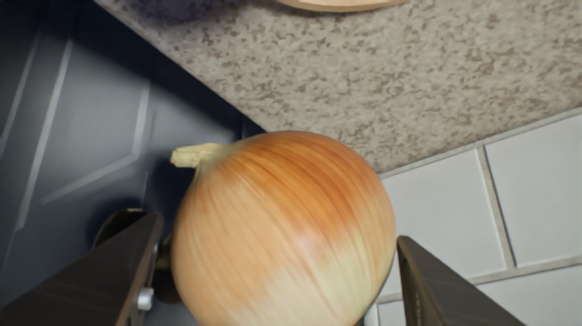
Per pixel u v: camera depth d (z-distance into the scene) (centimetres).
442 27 21.3
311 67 23.2
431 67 23.4
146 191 47.8
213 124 45.9
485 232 26.0
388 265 15.5
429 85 24.5
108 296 11.7
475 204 27.0
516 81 24.4
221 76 23.7
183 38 21.5
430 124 27.3
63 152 62.6
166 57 56.5
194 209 15.1
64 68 75.1
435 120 27.0
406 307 14.9
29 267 55.0
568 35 21.8
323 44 22.0
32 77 80.0
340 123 27.1
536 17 20.9
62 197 59.1
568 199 24.3
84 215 52.7
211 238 14.2
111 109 59.8
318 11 20.4
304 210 13.8
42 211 60.6
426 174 29.5
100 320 10.9
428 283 13.9
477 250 25.9
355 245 14.2
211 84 24.1
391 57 22.8
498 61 23.1
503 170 26.9
